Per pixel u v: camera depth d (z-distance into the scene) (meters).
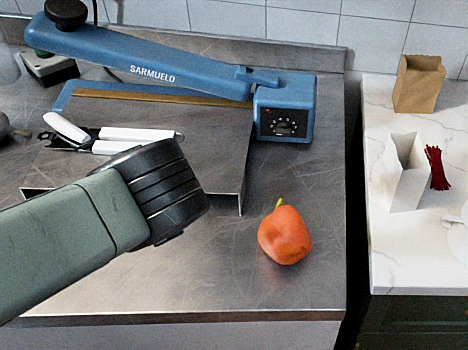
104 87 0.884
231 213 0.814
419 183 0.819
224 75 0.839
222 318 0.721
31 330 0.704
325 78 1.085
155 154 0.389
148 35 1.001
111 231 0.345
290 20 1.010
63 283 0.313
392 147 0.828
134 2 0.961
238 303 0.717
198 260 0.751
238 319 0.728
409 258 0.811
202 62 0.836
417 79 0.983
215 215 0.807
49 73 0.923
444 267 0.811
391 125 1.018
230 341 0.793
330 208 0.852
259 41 1.028
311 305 0.732
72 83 0.878
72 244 0.322
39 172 0.741
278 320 0.742
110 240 0.342
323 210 0.847
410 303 0.877
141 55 0.789
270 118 0.869
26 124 0.873
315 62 1.077
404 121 1.033
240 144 0.836
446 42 1.078
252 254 0.771
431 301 0.876
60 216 0.323
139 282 0.716
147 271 0.729
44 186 0.726
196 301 0.710
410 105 1.034
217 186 0.771
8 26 0.969
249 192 0.848
